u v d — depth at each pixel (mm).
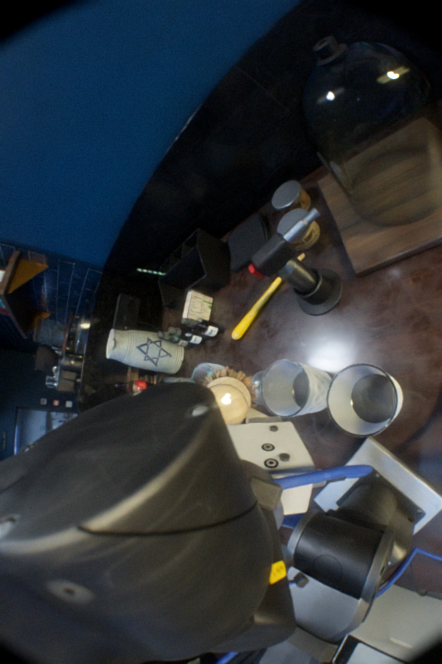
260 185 452
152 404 51
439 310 204
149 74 219
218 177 436
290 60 186
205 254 550
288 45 163
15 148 291
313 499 285
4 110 204
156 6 113
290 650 81
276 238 251
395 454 216
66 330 1019
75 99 236
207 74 227
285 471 102
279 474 101
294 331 387
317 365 338
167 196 489
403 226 234
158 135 340
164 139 351
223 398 183
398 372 237
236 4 115
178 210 537
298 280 296
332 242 347
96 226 590
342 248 330
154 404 50
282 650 83
